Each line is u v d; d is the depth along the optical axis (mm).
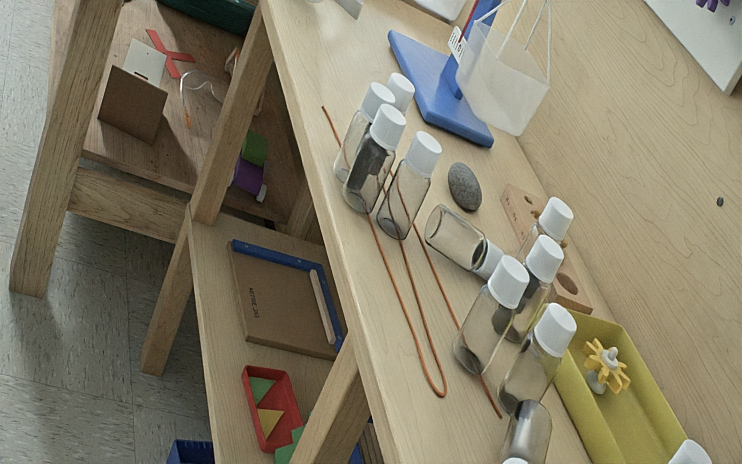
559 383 914
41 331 1670
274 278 1577
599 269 1157
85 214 1686
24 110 2114
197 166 1831
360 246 918
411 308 887
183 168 1800
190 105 1985
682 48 1090
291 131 2243
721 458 933
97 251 1906
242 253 1580
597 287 1149
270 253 1608
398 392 783
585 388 881
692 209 1032
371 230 952
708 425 957
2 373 1556
